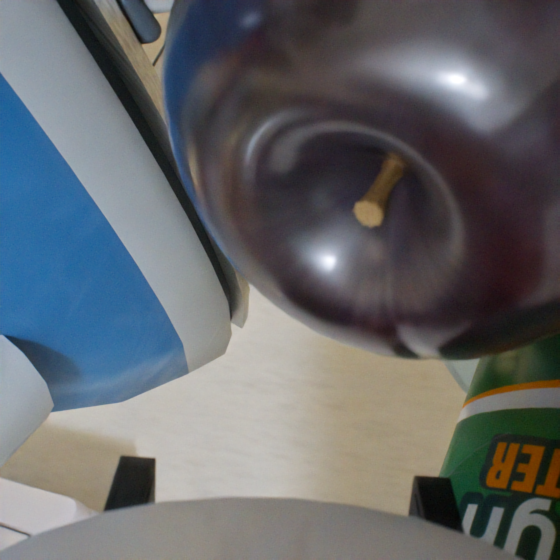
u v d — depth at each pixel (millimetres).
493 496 152
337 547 75
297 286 102
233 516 79
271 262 102
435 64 80
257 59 87
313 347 392
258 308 421
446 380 352
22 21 180
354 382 372
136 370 255
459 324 95
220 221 103
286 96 86
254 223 100
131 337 243
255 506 81
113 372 246
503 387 164
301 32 84
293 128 89
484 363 174
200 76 94
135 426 415
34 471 428
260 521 78
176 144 105
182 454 392
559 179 82
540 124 80
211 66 93
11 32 179
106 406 431
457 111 81
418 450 340
